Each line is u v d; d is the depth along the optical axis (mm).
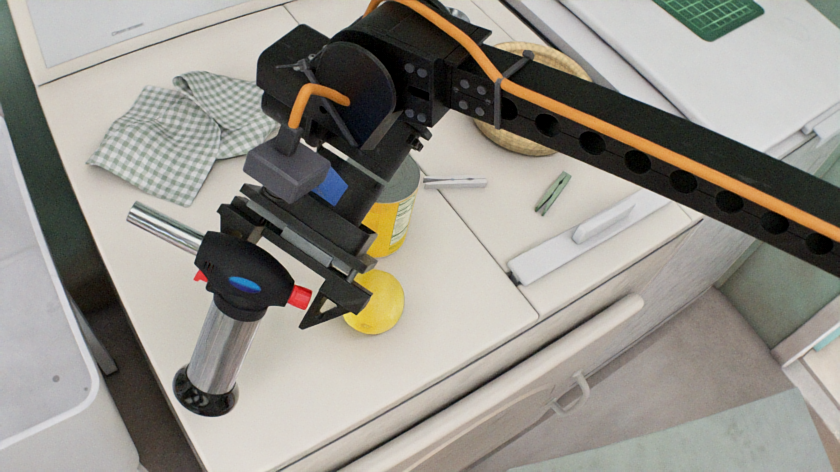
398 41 380
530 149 825
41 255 1081
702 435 785
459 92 396
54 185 1227
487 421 884
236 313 478
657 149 315
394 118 415
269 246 722
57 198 1258
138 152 741
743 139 897
